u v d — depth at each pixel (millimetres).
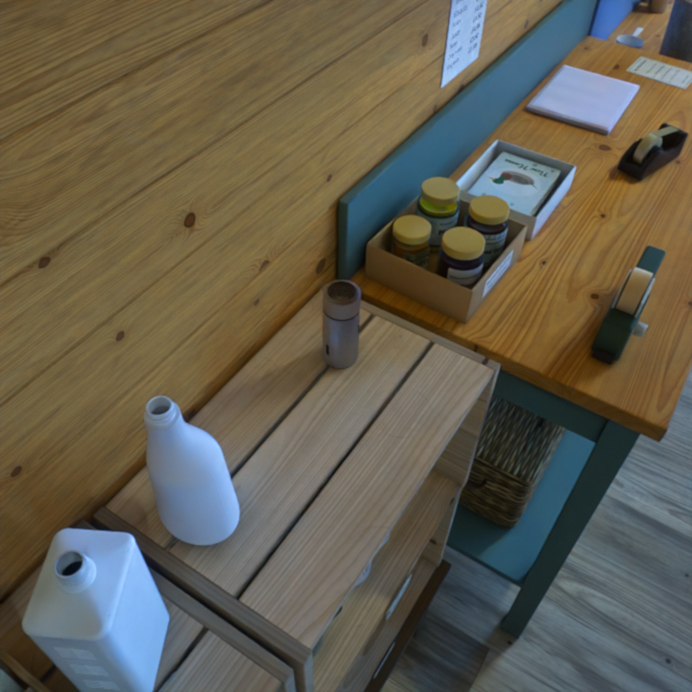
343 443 865
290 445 861
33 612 532
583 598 1681
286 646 694
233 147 744
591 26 1824
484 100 1317
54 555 563
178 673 674
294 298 1025
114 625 541
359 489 820
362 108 957
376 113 1000
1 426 622
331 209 1007
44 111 522
